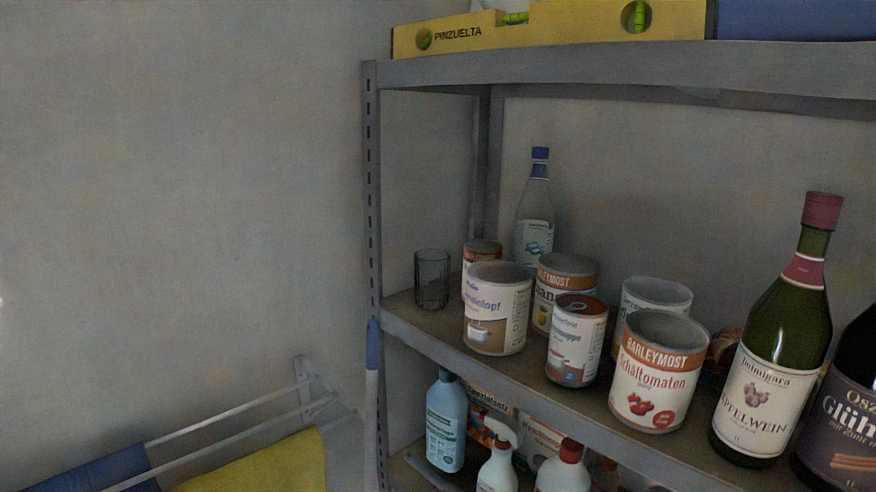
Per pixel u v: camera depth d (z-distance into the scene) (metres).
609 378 0.543
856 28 0.256
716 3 0.311
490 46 0.485
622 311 0.566
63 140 0.406
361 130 0.730
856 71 0.235
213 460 0.639
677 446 0.411
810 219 0.316
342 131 0.702
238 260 0.616
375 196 0.678
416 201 0.866
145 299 0.521
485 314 0.586
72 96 0.403
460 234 0.994
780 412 0.335
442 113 0.863
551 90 0.775
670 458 0.397
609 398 0.490
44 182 0.400
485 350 0.602
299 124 0.641
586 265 0.652
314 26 0.616
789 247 0.539
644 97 0.653
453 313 0.728
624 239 0.737
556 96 0.770
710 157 0.603
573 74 0.402
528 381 0.540
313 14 0.609
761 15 0.302
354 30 0.669
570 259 0.678
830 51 0.244
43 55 0.370
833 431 0.311
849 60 0.237
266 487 0.498
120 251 0.485
